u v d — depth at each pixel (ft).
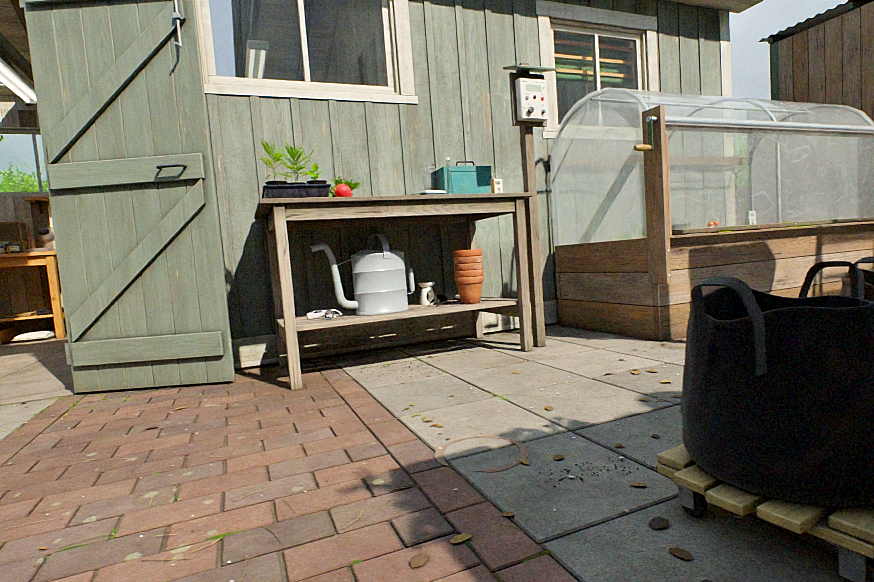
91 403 6.911
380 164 9.230
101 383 7.433
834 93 13.177
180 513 3.486
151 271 7.310
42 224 16.938
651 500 3.192
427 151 9.575
